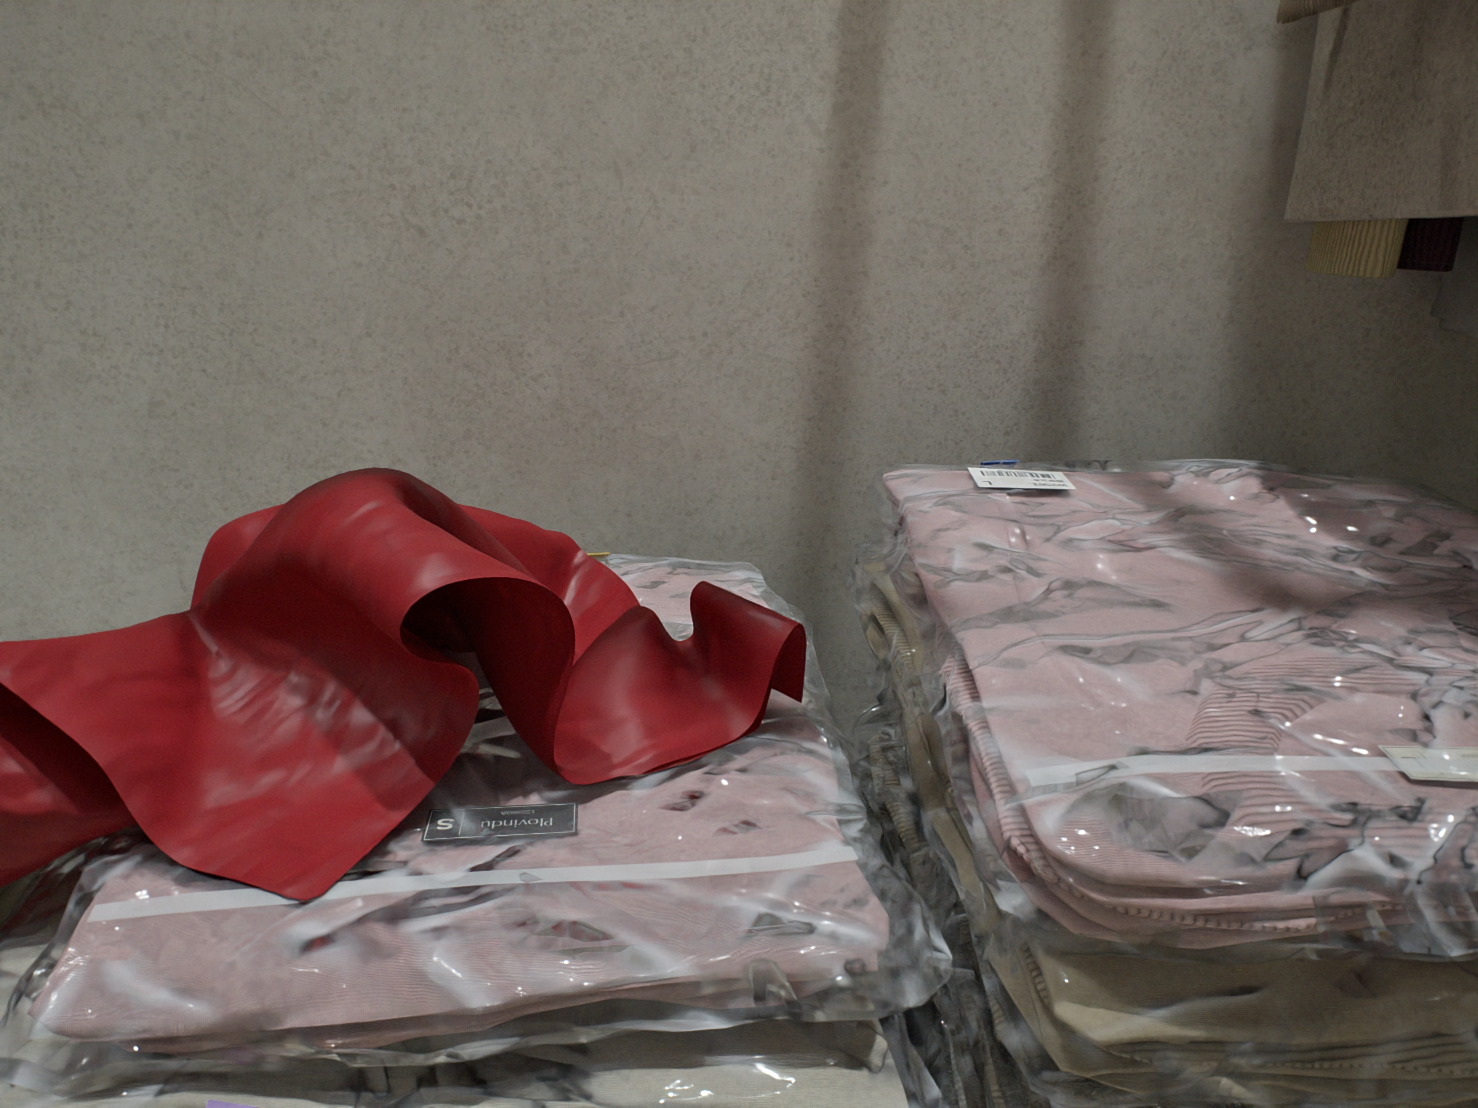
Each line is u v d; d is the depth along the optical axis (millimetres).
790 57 629
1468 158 467
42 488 678
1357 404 716
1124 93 646
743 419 693
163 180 627
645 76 627
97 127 617
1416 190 507
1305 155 606
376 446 683
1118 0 630
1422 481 736
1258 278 686
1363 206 553
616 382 680
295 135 625
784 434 698
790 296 671
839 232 661
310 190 634
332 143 627
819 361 685
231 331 656
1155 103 649
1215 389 707
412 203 640
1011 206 663
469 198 641
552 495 700
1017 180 658
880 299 675
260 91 616
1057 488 549
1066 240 671
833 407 694
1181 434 715
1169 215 670
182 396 666
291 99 619
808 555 725
